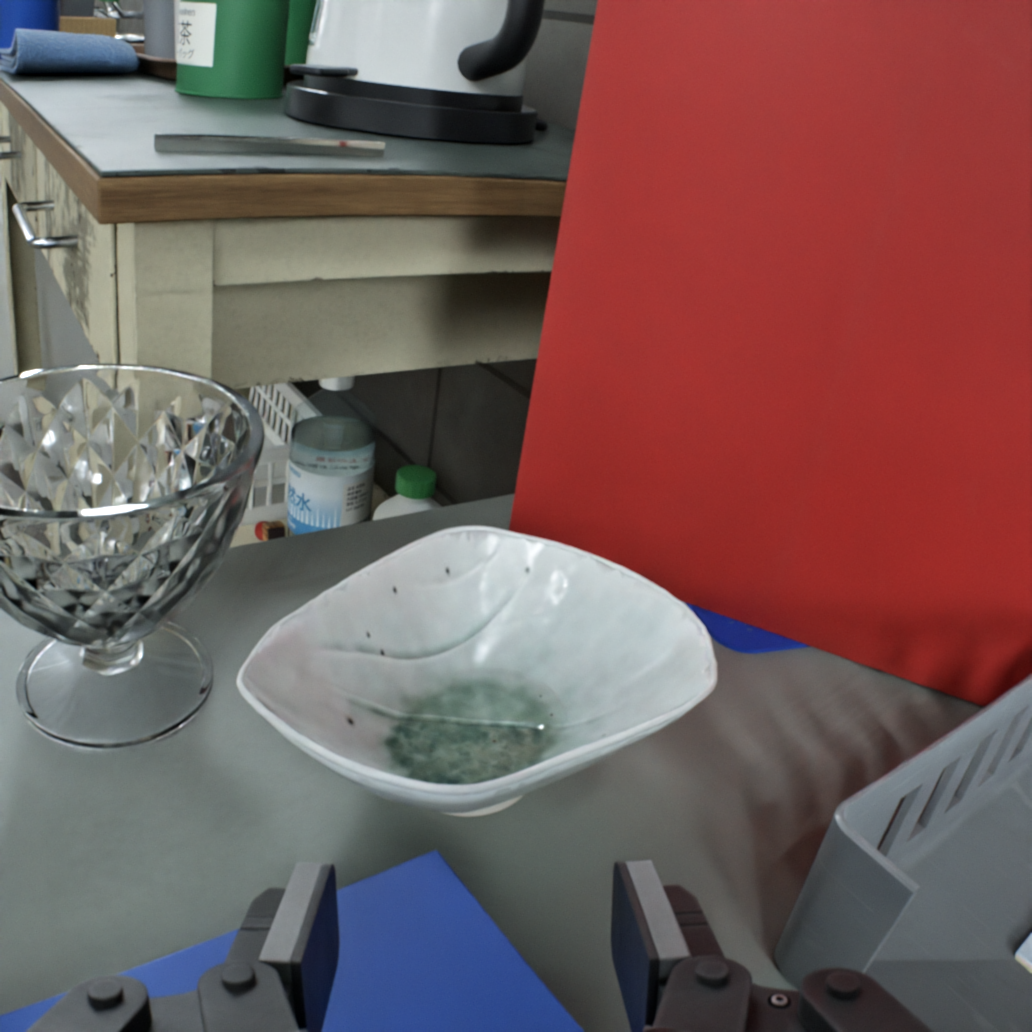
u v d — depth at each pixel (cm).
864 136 30.6
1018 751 32.8
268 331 54.1
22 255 113.6
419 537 43.8
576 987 24.0
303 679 27.9
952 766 27.5
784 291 34.2
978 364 32.3
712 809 30.9
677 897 15.7
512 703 32.0
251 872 25.7
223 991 11.7
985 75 28.0
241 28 66.7
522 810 29.7
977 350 32.1
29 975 21.1
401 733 29.9
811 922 23.4
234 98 69.5
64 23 108.7
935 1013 23.8
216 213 40.8
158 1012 11.7
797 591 39.3
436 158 50.4
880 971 25.0
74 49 75.8
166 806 27.2
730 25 30.8
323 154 46.5
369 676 30.3
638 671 31.5
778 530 38.5
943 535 35.6
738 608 40.8
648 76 32.7
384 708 30.3
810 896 23.2
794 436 36.5
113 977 11.7
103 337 51.5
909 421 34.3
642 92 33.1
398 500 80.6
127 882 24.5
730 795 31.6
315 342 56.4
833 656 40.2
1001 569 35.1
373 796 29.2
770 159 32.3
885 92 29.6
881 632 38.5
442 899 21.0
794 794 32.1
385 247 49.6
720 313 35.6
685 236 34.9
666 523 40.5
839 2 28.9
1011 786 33.1
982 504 34.4
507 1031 18.1
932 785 26.5
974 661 37.2
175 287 43.5
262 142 44.7
